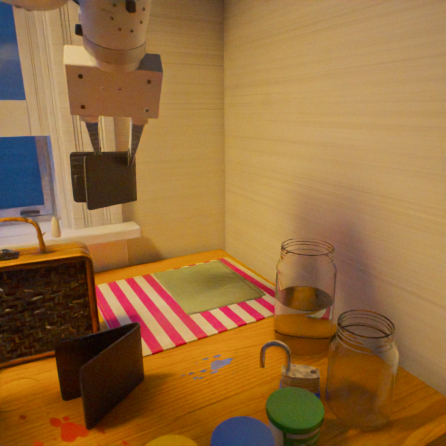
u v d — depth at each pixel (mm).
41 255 573
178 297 774
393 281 605
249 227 980
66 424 474
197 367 579
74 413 491
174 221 1022
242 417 420
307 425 409
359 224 651
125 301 773
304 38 707
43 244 575
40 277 567
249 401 510
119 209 923
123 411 494
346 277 696
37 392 529
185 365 583
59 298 587
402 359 611
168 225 1017
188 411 494
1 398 518
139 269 939
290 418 418
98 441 450
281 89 787
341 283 710
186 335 654
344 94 641
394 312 612
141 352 539
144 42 481
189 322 694
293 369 515
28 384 544
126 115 561
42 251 592
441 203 517
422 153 532
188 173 1007
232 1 904
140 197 962
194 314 722
